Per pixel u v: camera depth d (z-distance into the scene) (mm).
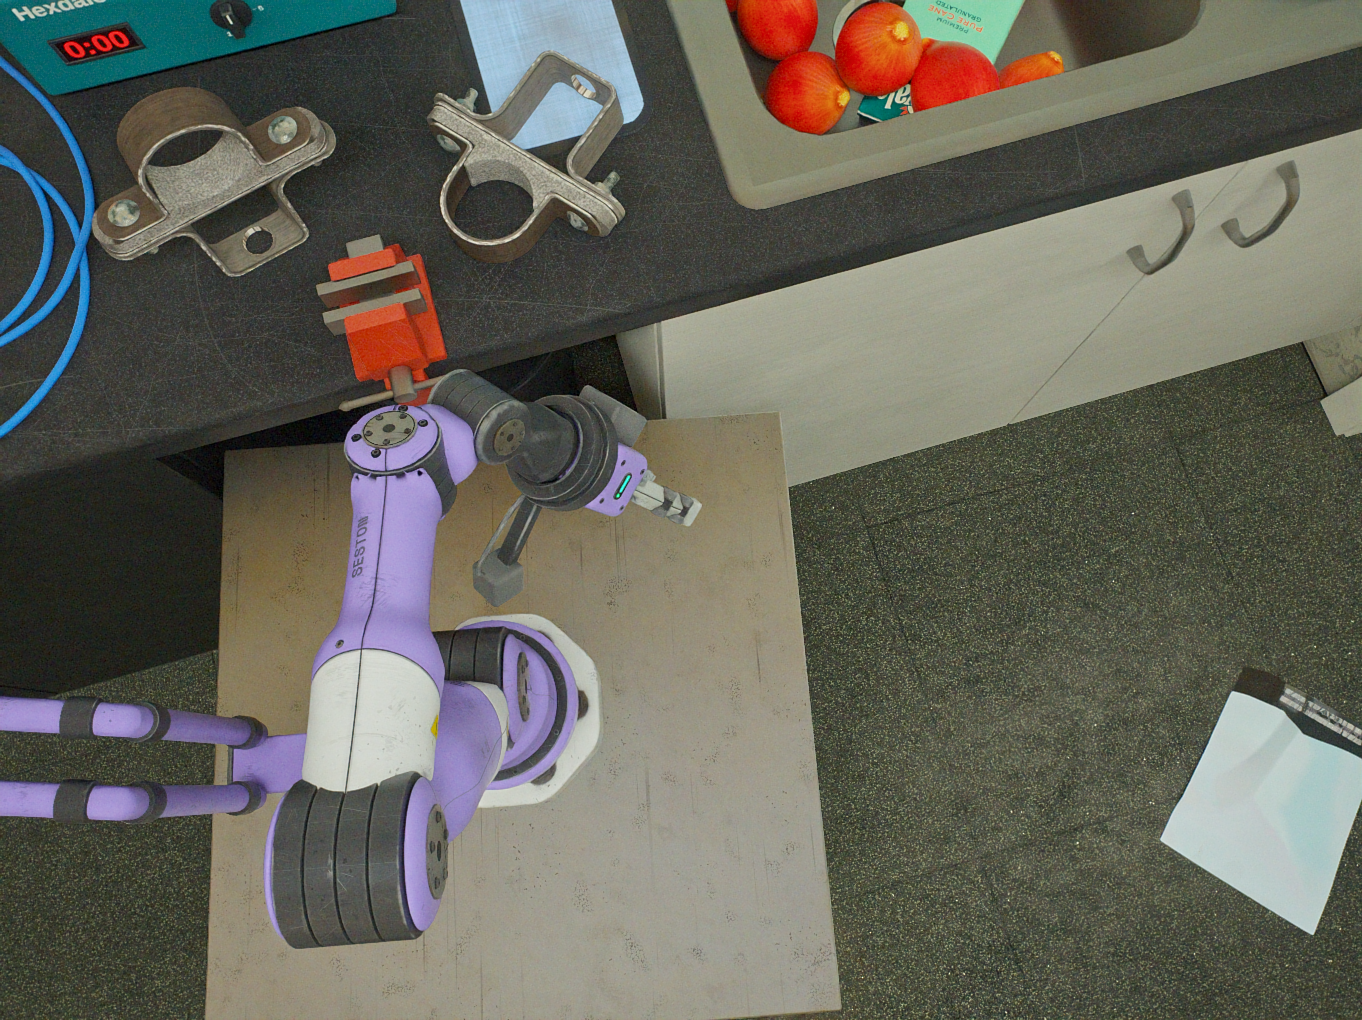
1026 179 798
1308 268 1230
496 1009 817
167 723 626
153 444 762
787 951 825
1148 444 1695
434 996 820
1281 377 1720
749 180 796
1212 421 1704
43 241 792
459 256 787
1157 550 1654
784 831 846
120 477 849
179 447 778
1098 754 1581
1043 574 1646
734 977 821
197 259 788
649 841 846
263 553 905
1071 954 1515
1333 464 1685
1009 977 1508
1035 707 1598
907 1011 1499
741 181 795
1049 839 1552
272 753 778
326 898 408
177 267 786
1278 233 1084
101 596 1117
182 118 640
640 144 808
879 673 1612
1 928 1536
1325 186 996
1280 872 1535
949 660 1616
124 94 822
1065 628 1626
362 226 793
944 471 1688
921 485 1682
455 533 907
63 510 879
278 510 914
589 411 639
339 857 409
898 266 888
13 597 1044
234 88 822
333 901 408
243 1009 819
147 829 1567
